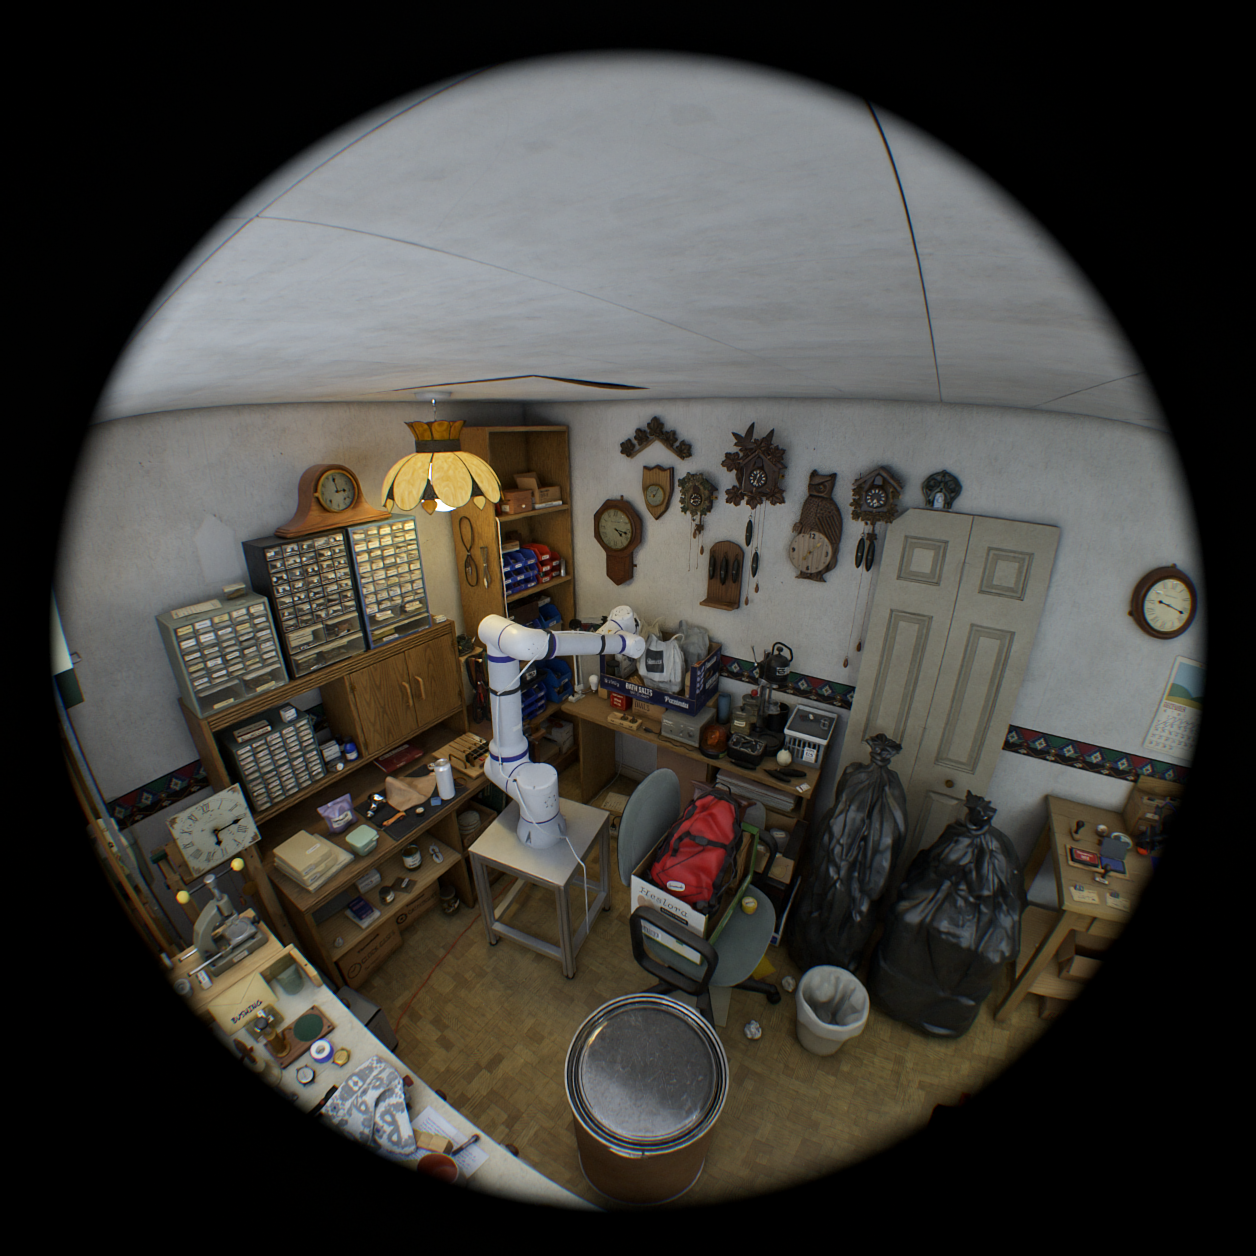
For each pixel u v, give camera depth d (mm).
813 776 2187
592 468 2670
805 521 2127
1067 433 1560
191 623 1410
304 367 880
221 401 1383
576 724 3333
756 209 270
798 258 353
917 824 2102
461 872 2248
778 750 2327
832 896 1768
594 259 370
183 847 1301
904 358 803
